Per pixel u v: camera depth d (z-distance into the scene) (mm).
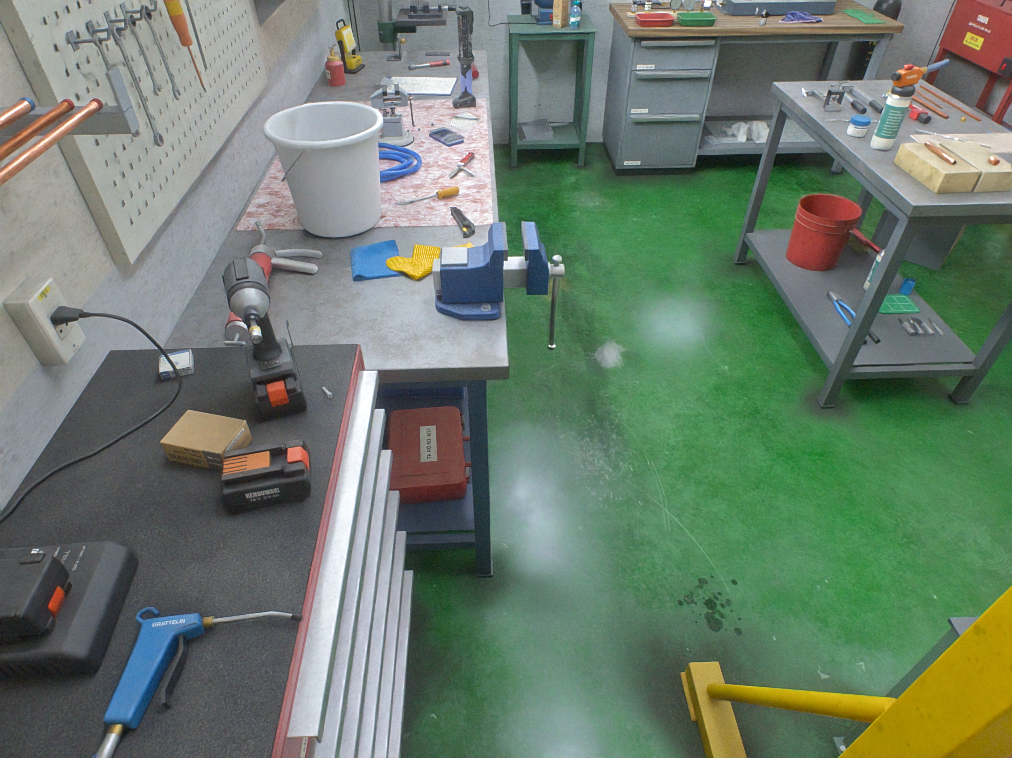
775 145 2820
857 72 4049
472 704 1635
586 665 1708
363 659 988
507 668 1703
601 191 3862
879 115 2398
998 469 2210
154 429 1020
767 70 4168
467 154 2136
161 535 869
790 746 1557
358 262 1599
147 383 1103
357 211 1673
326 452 981
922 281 3100
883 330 2515
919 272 3161
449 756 1544
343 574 857
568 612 1822
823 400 2425
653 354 2692
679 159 3936
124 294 1236
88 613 730
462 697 1648
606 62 4100
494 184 1968
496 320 1437
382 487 1242
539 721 1603
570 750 1553
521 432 2355
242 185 1867
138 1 1257
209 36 1588
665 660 1717
